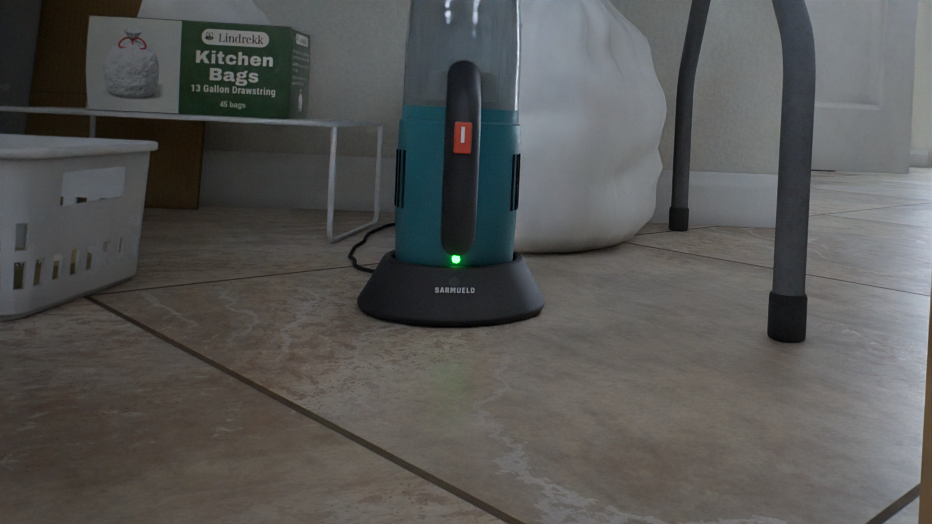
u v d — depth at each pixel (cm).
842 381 53.7
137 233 72.7
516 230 93.6
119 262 70.4
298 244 96.1
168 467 36.5
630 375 52.8
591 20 99.1
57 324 58.1
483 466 38.1
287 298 69.2
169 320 60.6
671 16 133.4
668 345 60.3
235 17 104.8
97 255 67.1
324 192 129.4
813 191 215.8
